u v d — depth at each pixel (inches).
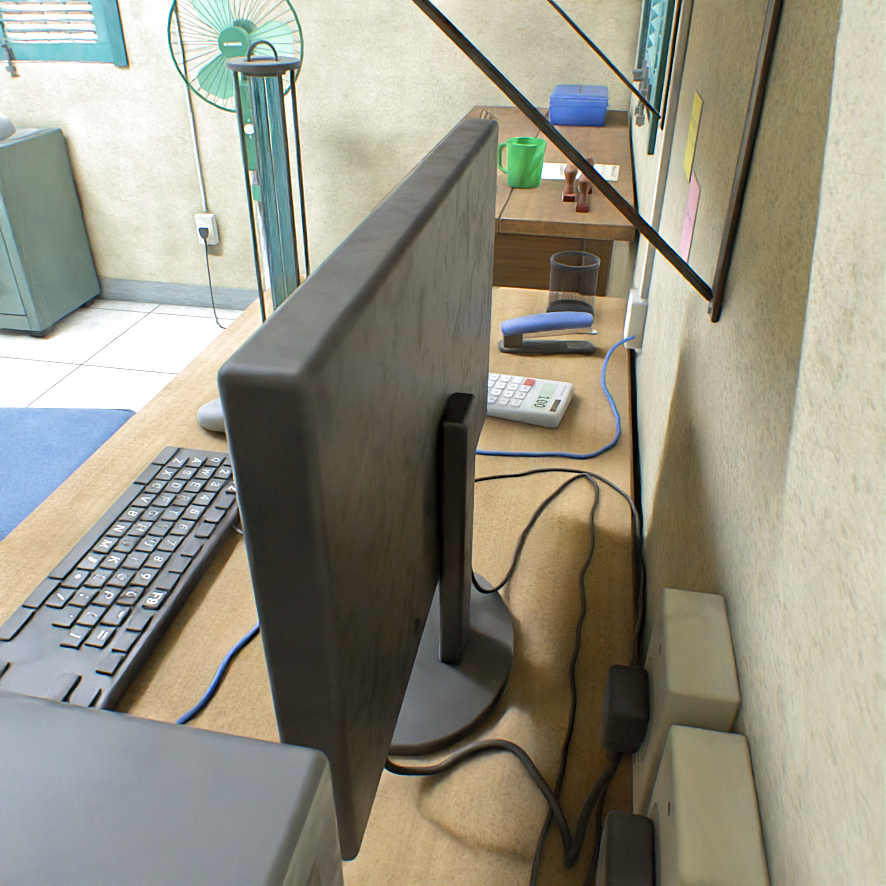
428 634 26.36
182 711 24.35
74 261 122.62
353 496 12.82
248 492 11.17
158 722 7.31
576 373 44.37
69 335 119.25
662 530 26.91
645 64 66.33
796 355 12.86
